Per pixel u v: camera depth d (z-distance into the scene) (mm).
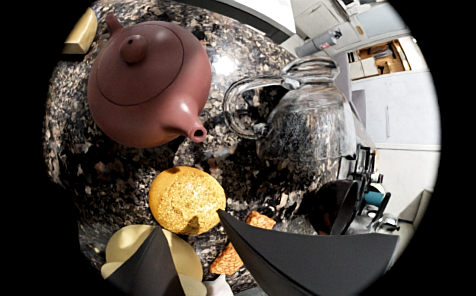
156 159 109
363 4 640
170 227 85
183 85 66
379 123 1194
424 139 487
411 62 909
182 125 66
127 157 95
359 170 351
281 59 180
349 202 191
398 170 549
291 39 1522
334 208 139
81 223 51
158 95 58
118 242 58
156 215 84
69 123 57
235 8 170
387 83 1037
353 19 969
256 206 160
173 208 85
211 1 152
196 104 79
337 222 186
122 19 73
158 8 94
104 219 73
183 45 62
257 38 160
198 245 124
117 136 57
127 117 52
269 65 168
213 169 135
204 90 83
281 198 180
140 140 65
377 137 1208
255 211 160
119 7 64
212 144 135
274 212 175
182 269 71
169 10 101
